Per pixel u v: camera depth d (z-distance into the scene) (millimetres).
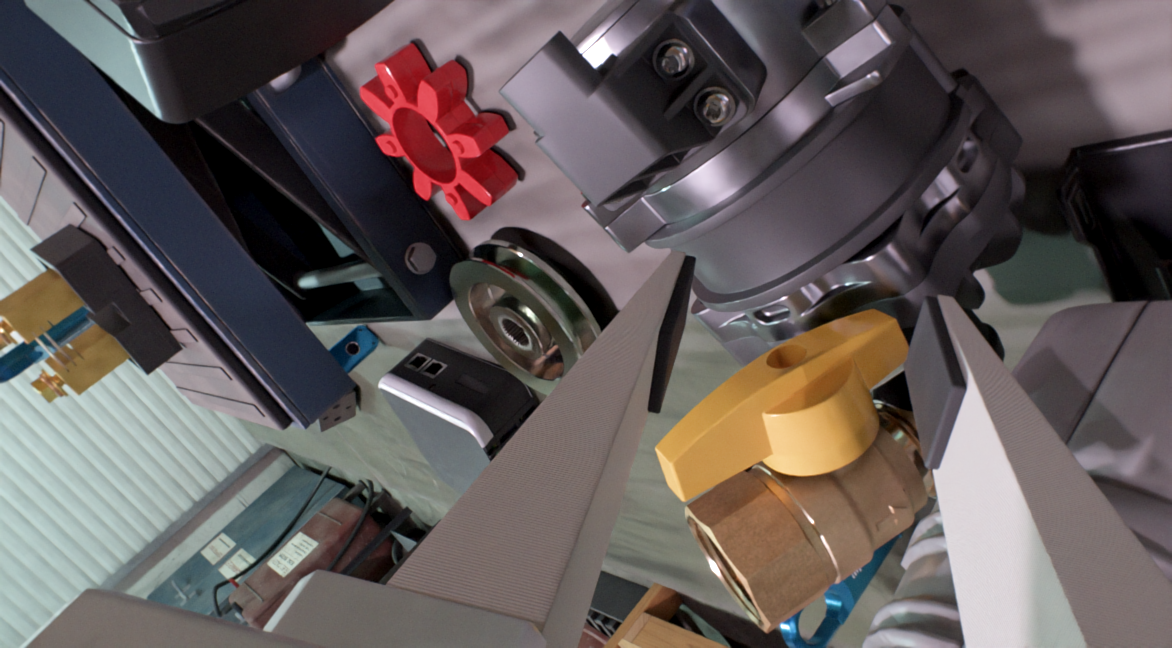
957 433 119
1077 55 194
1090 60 193
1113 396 137
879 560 351
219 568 4468
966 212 184
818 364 174
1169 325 144
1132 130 197
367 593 64
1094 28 188
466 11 329
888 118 179
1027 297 247
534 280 398
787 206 181
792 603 178
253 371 409
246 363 407
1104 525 87
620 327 121
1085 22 188
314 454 1245
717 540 179
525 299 393
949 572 129
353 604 62
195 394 540
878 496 181
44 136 368
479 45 338
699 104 160
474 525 78
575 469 87
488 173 371
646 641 2136
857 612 446
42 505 4555
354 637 60
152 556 4899
